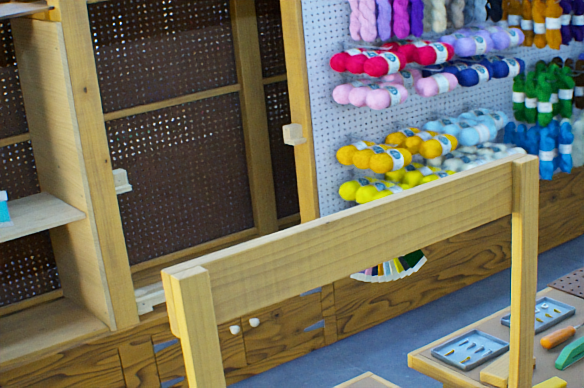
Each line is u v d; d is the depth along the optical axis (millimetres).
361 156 3314
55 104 2863
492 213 1320
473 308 3888
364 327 3773
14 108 3096
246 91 3599
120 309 3083
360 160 3315
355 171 3532
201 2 3420
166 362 3230
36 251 3290
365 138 3517
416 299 3915
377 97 3150
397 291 3831
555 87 3822
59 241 3223
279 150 3820
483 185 1291
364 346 3653
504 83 3904
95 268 3019
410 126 3518
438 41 3431
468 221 1293
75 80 2768
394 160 3265
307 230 1121
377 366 3496
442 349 1904
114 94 3310
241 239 3794
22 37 2928
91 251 2999
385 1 3209
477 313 3841
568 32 3621
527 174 1313
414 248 1241
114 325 3085
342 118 3424
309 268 1140
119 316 3088
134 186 3463
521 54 3922
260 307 1110
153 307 3245
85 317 3163
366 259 1194
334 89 3323
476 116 3731
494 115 3679
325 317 3627
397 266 1288
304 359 3589
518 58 3558
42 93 2926
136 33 3294
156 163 3493
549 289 2135
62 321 3142
